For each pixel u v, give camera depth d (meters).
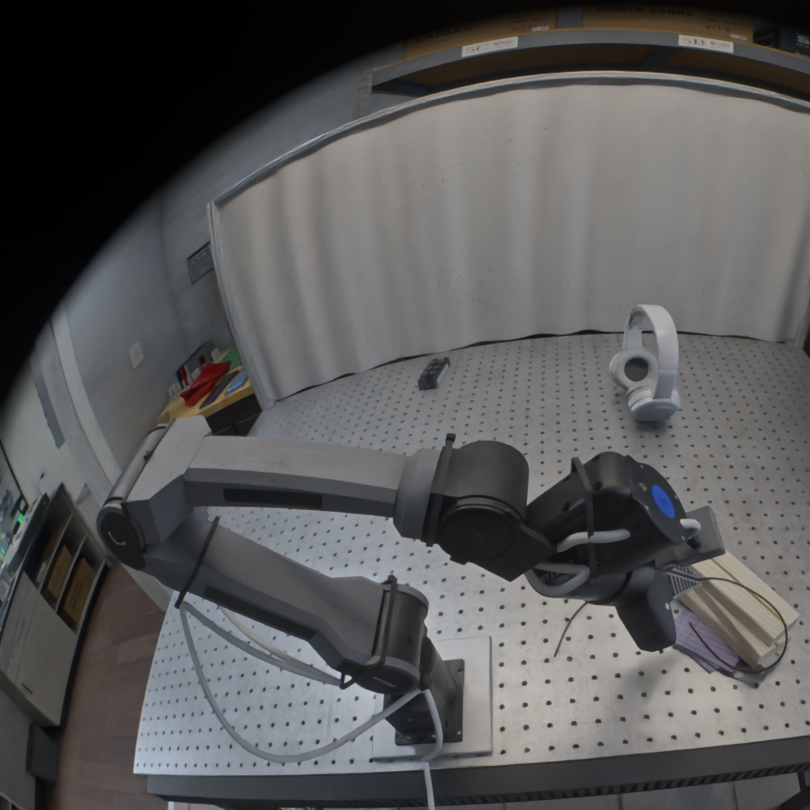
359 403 0.791
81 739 1.238
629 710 0.548
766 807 1.326
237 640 0.321
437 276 0.683
